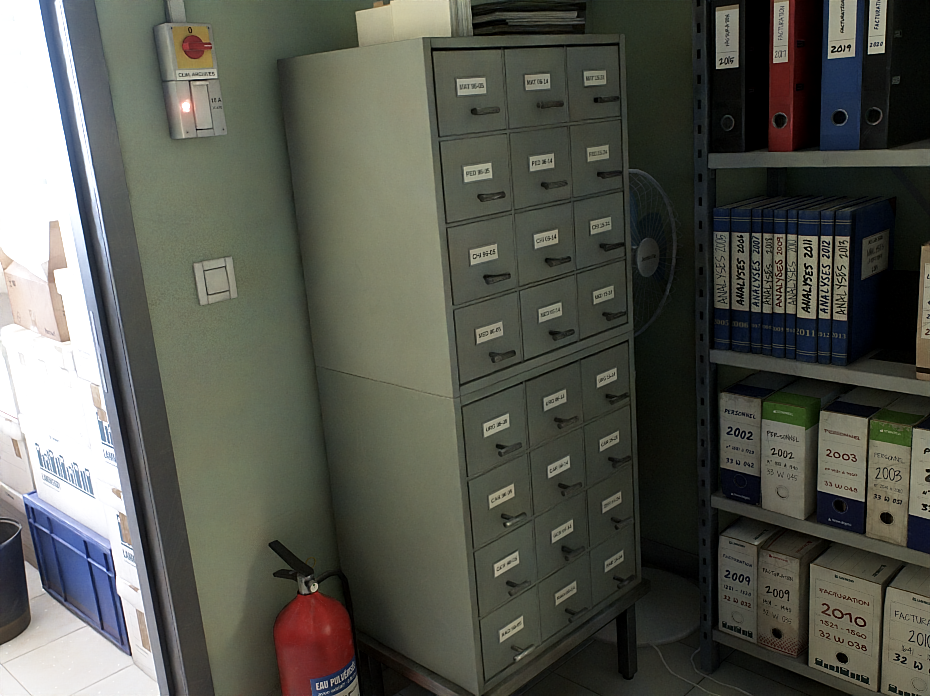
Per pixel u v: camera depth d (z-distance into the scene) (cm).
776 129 181.1
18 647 261.6
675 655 233.4
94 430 227.8
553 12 180.3
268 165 182.6
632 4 237.9
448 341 162.6
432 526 178.9
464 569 175.0
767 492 201.7
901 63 167.9
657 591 255.8
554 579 194.4
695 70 189.4
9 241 251.6
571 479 194.0
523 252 173.7
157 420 171.7
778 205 192.3
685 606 250.2
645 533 277.8
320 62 169.0
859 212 178.7
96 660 252.0
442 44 152.4
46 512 271.0
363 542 197.7
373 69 159.2
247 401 186.4
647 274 226.5
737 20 181.5
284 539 197.5
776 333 192.0
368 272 173.9
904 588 185.8
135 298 165.6
